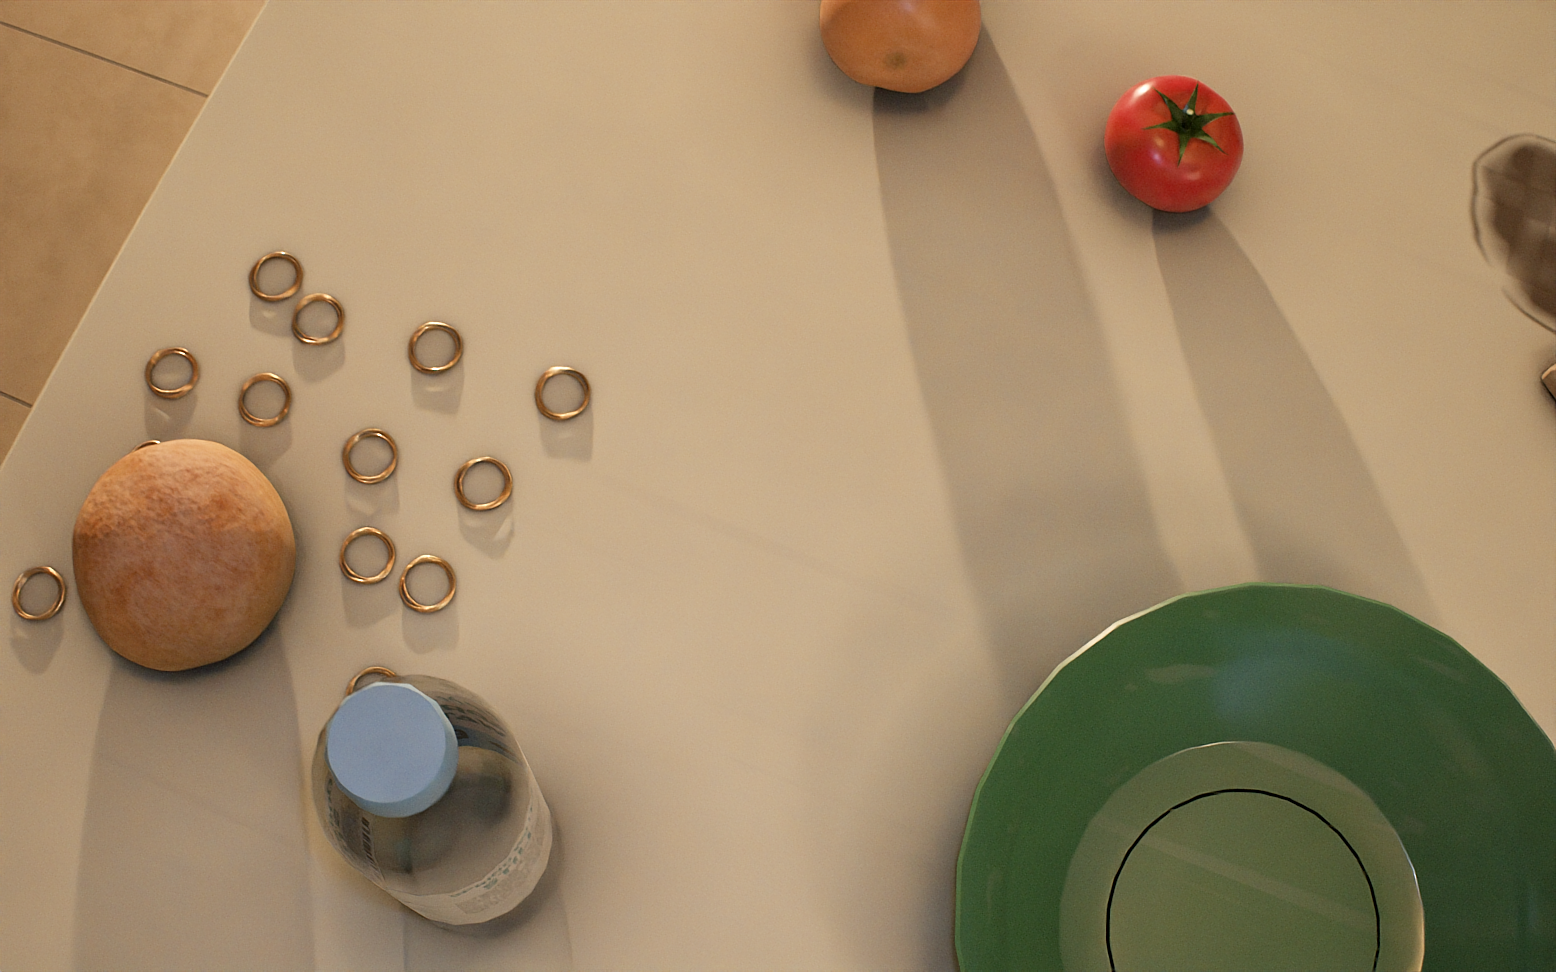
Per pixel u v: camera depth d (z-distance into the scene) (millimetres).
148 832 688
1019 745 642
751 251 771
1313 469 746
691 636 718
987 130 793
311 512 730
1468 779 665
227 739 700
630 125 789
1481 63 813
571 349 755
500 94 793
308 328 756
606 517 733
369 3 807
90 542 671
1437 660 656
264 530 684
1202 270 774
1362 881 682
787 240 773
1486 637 725
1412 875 682
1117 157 755
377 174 779
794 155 786
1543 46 818
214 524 673
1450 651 652
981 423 749
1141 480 743
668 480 738
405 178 779
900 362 757
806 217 777
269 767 697
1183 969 671
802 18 809
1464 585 732
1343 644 668
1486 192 791
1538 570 734
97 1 1672
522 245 770
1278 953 673
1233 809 690
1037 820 663
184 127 1629
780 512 735
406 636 715
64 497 730
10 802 689
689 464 741
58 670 707
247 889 682
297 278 762
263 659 711
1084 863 682
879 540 732
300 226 771
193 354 751
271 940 676
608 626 718
